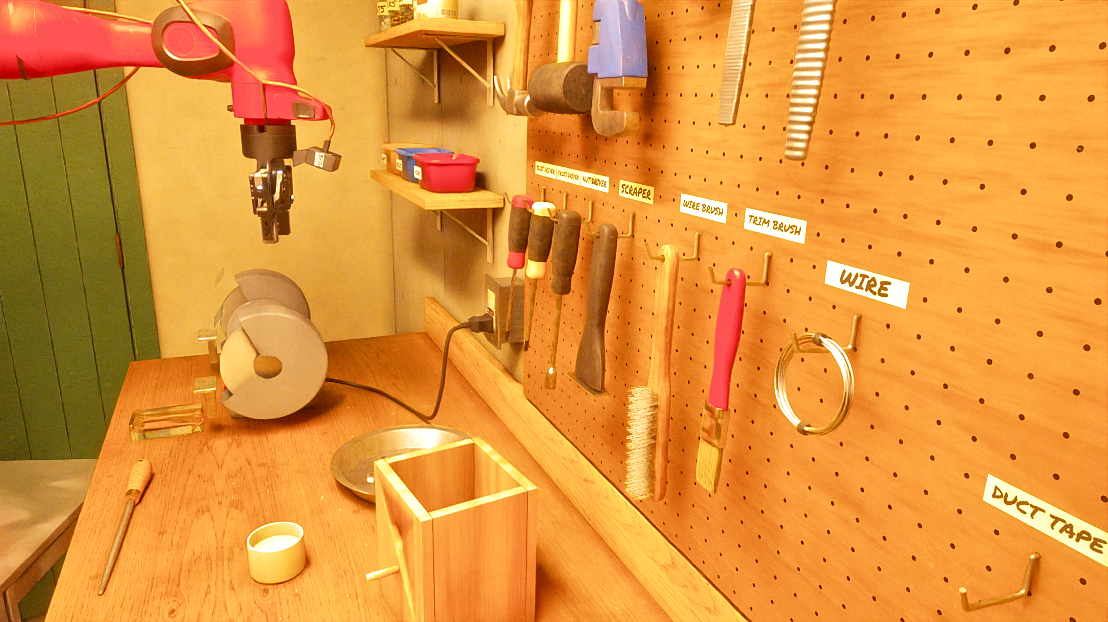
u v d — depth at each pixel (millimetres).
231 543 942
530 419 1184
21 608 2048
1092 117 375
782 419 614
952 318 459
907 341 491
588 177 904
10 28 944
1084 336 388
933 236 466
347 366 1567
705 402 635
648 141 769
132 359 1998
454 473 859
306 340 1218
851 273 530
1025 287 414
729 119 550
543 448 1142
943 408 470
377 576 765
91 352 1952
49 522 1163
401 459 817
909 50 470
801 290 580
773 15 581
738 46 539
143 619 803
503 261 1299
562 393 1041
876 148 501
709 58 662
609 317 887
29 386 1914
